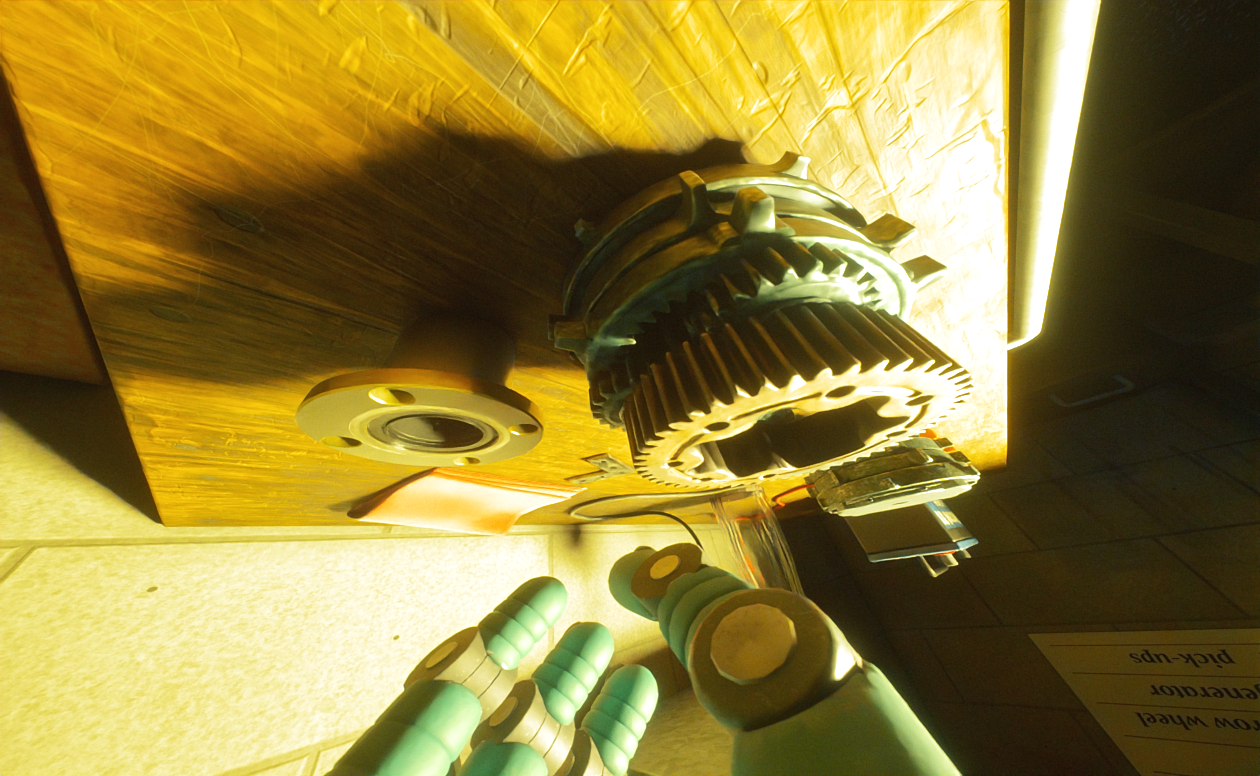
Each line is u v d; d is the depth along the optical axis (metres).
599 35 0.065
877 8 0.068
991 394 0.277
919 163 0.097
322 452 0.199
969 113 0.087
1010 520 0.949
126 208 0.079
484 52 0.065
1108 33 0.591
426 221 0.091
